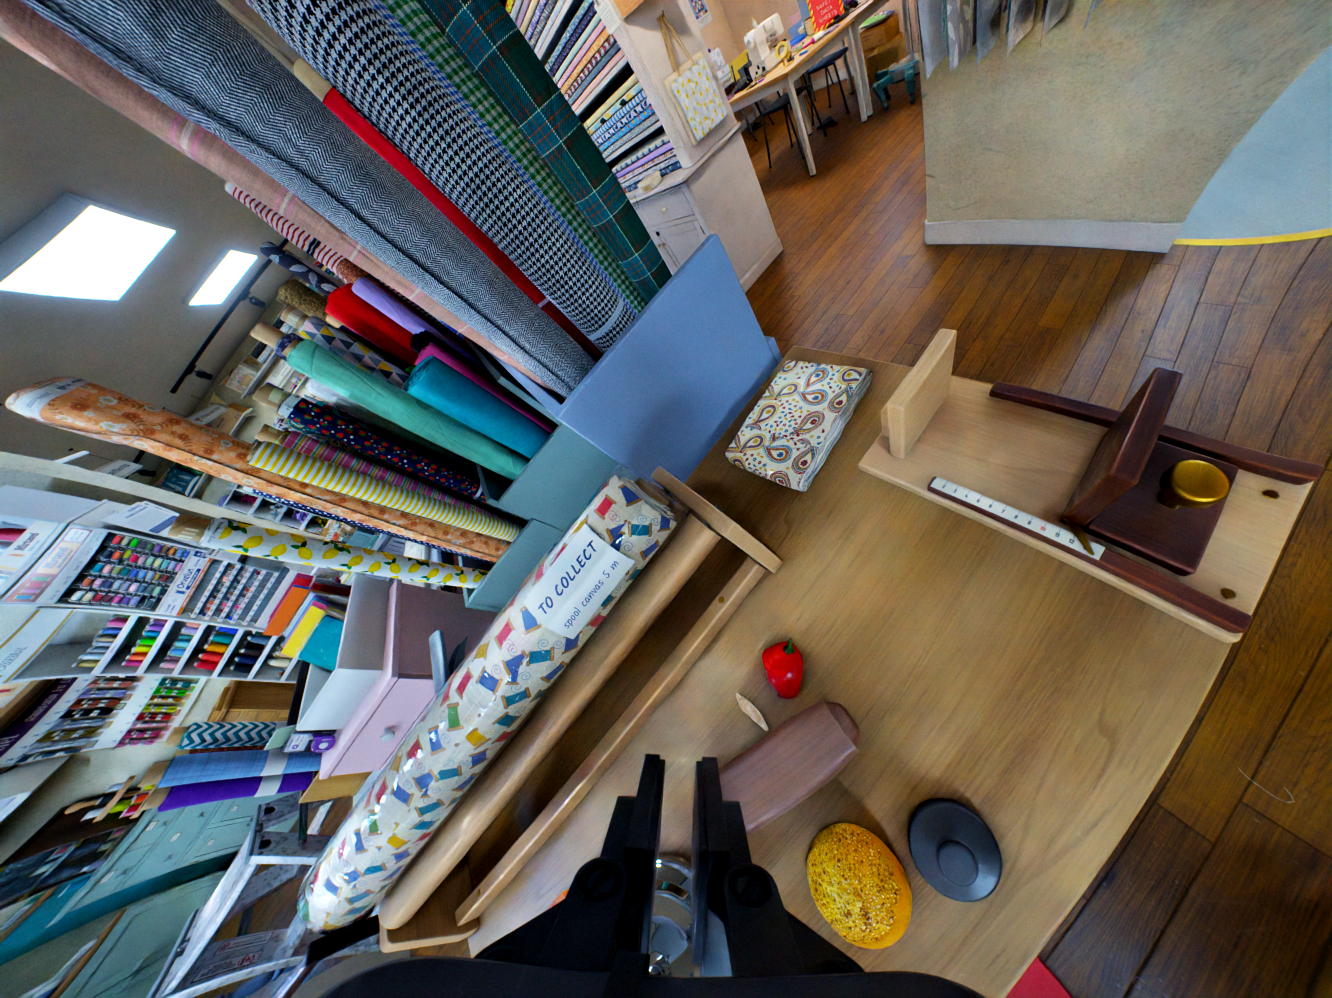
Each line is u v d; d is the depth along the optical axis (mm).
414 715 836
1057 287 1059
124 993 1805
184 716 1738
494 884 320
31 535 1019
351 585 959
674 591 310
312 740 749
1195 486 167
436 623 991
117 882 1581
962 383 330
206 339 2644
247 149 161
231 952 797
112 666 1366
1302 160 787
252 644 1815
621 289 598
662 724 345
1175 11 589
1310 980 382
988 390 312
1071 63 720
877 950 186
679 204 1748
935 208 1342
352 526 1413
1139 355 833
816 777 227
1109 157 821
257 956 809
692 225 1834
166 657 1523
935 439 320
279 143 166
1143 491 203
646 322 398
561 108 251
